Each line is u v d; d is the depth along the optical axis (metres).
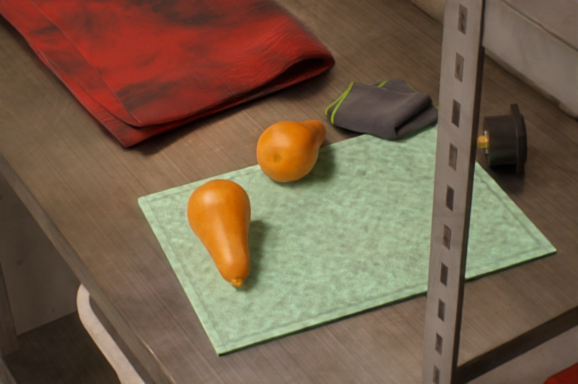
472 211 1.367
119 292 1.285
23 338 2.222
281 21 1.599
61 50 1.614
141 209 1.388
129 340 1.272
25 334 2.230
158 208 1.382
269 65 1.558
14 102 1.555
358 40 1.649
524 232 1.339
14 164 1.456
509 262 1.302
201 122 1.513
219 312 1.254
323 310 1.253
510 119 1.406
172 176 1.432
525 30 0.786
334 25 1.679
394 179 1.413
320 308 1.255
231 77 1.551
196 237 1.343
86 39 1.622
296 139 1.373
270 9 1.623
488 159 1.414
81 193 1.412
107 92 1.535
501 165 1.436
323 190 1.401
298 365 1.202
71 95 1.564
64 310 2.329
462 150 0.894
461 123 0.883
